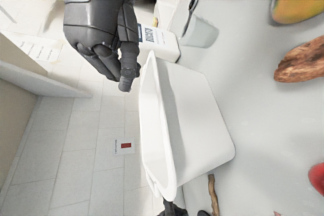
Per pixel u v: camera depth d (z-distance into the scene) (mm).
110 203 335
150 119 416
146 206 361
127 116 468
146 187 383
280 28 146
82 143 376
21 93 328
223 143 194
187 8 375
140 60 421
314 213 119
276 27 150
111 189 350
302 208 128
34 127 352
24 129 338
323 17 114
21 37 462
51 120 375
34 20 518
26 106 344
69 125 386
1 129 276
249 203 183
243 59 193
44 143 344
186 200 377
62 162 339
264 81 163
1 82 276
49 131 361
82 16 73
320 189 86
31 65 362
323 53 96
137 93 534
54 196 304
